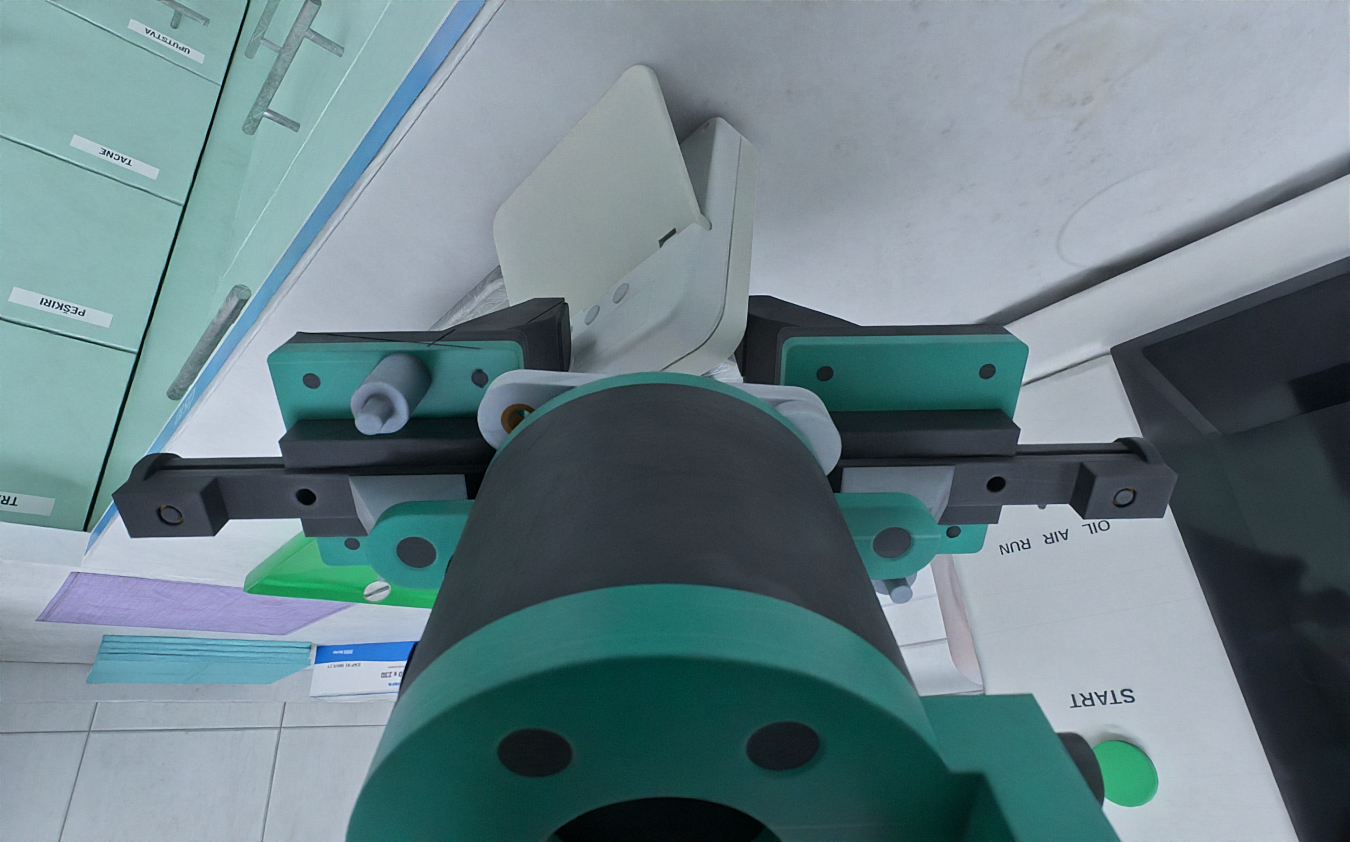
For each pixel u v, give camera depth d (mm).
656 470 76
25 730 958
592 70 196
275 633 893
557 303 189
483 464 123
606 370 182
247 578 620
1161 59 204
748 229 191
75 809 964
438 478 120
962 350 125
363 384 111
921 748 58
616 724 56
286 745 1156
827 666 56
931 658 662
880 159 232
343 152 450
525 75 196
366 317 294
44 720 974
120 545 544
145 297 733
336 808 1173
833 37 191
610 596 59
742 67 198
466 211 242
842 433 123
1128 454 126
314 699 1192
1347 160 246
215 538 542
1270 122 228
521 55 191
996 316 324
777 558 67
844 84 205
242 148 877
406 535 107
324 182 469
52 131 728
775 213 253
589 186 207
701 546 65
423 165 223
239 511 124
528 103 204
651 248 189
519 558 68
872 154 230
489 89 199
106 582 632
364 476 121
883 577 113
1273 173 250
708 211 183
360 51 502
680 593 59
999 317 324
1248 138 234
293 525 526
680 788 59
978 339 126
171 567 605
